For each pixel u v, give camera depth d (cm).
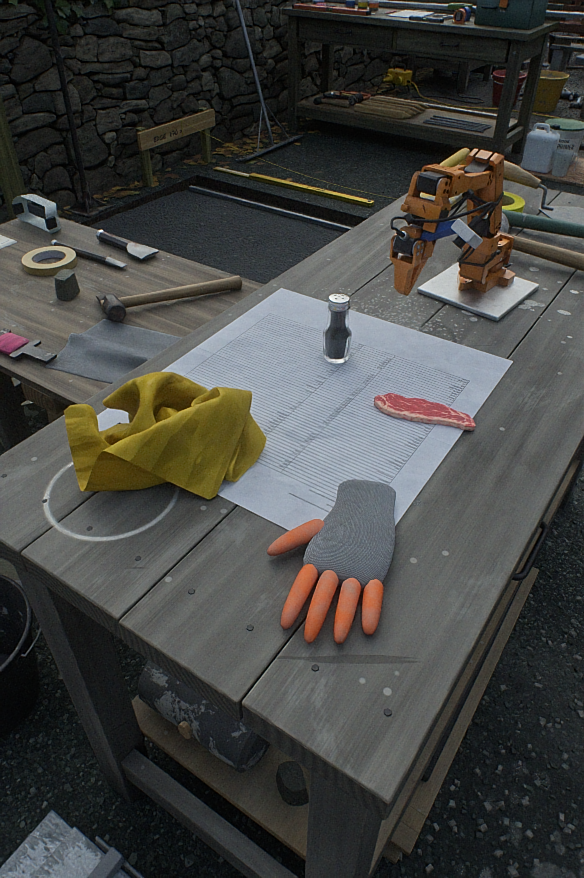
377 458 84.2
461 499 78.7
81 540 73.3
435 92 610.6
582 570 180.3
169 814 132.3
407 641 63.8
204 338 106.5
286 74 520.7
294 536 71.1
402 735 56.7
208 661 62.0
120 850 127.2
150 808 133.1
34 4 334.9
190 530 74.6
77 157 361.3
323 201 394.2
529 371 99.9
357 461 83.7
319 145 481.0
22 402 204.5
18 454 84.4
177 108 434.6
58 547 72.5
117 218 381.2
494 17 399.3
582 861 125.8
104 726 112.7
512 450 85.7
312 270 125.9
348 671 61.3
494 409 92.5
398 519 76.0
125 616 65.8
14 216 304.9
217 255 347.1
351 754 55.4
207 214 381.7
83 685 103.1
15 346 130.6
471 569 70.6
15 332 138.5
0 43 328.1
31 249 170.4
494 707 150.1
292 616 64.1
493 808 133.3
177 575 69.7
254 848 111.7
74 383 124.4
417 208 90.7
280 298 117.0
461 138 441.7
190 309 146.6
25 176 358.3
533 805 134.0
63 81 336.9
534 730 146.0
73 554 71.8
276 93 512.7
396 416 90.4
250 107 492.1
